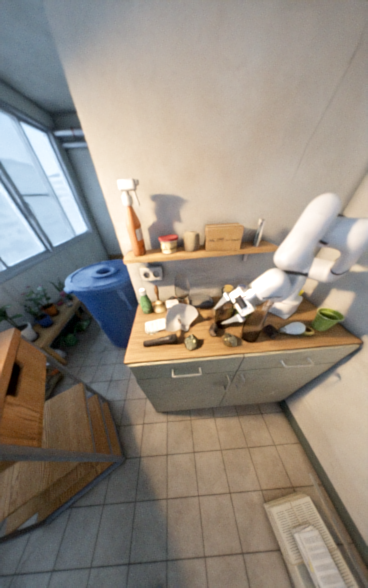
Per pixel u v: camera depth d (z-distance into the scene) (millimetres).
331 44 372
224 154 494
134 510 824
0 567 719
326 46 373
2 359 473
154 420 1147
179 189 550
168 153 485
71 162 2316
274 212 622
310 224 366
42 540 769
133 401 1262
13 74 1348
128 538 758
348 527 726
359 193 578
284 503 755
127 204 508
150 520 796
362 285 593
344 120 459
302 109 439
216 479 894
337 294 687
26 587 677
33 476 620
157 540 748
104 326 1431
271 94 418
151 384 734
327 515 774
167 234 655
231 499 833
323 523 702
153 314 816
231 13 338
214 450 993
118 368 1514
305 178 551
